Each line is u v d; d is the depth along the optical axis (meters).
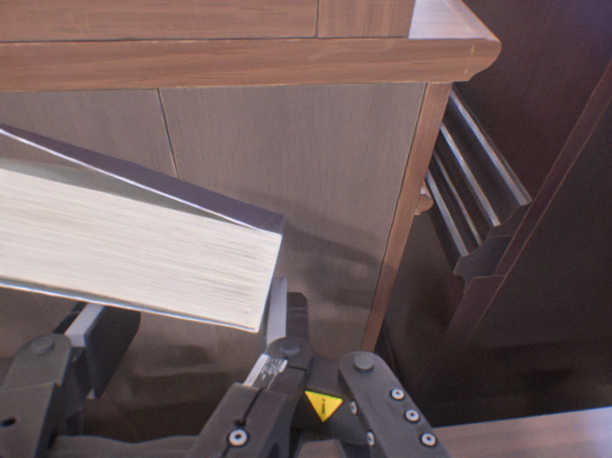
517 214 0.475
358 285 0.554
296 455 0.109
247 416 0.085
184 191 0.171
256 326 0.126
